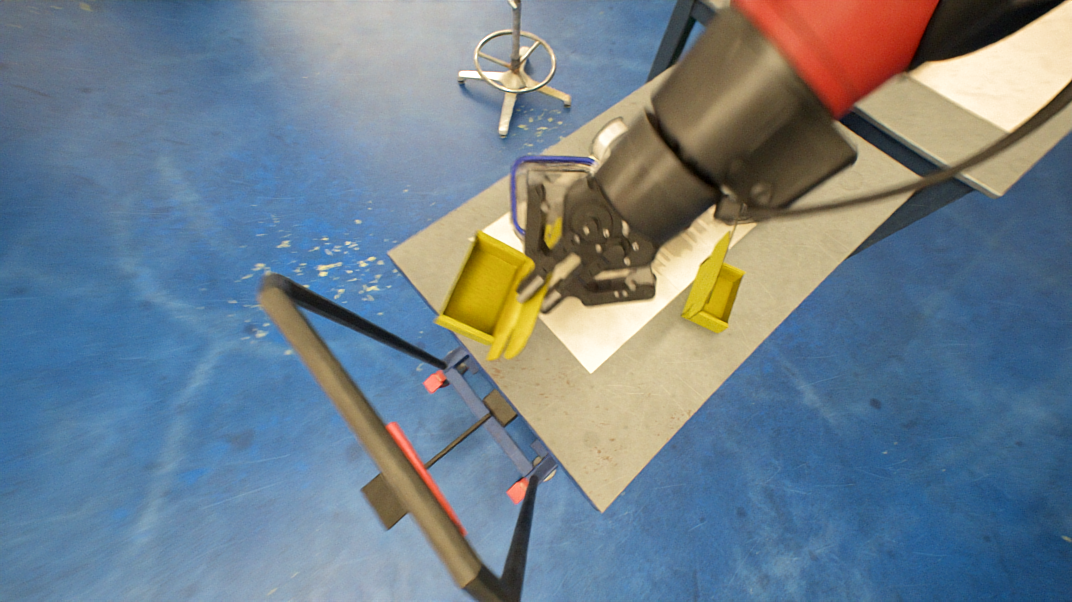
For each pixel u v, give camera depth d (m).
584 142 0.747
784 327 1.536
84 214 1.462
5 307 1.334
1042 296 1.672
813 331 1.540
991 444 1.441
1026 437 1.461
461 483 1.244
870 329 1.563
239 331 1.358
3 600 1.095
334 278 1.453
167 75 1.704
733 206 0.226
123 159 1.551
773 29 0.180
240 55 1.780
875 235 0.976
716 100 0.198
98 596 1.102
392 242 1.525
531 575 1.175
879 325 1.572
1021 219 1.803
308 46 1.838
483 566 0.336
